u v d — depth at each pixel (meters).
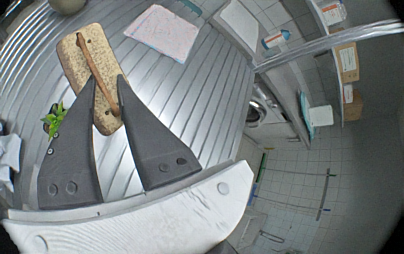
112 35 0.270
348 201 0.729
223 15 0.560
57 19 0.150
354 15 0.282
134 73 0.301
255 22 0.799
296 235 1.047
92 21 0.227
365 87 0.669
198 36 0.439
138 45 0.322
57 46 0.056
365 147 0.820
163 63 0.350
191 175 0.059
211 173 0.064
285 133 1.310
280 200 1.619
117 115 0.102
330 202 0.959
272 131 1.393
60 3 0.103
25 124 0.118
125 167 0.265
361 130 0.958
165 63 0.354
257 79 0.829
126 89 0.081
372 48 0.330
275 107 0.984
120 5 0.275
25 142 0.113
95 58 0.085
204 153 0.393
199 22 0.454
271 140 1.622
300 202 1.341
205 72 0.433
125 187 0.265
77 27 0.202
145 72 0.319
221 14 0.551
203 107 0.411
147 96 0.317
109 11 0.255
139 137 0.058
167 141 0.063
